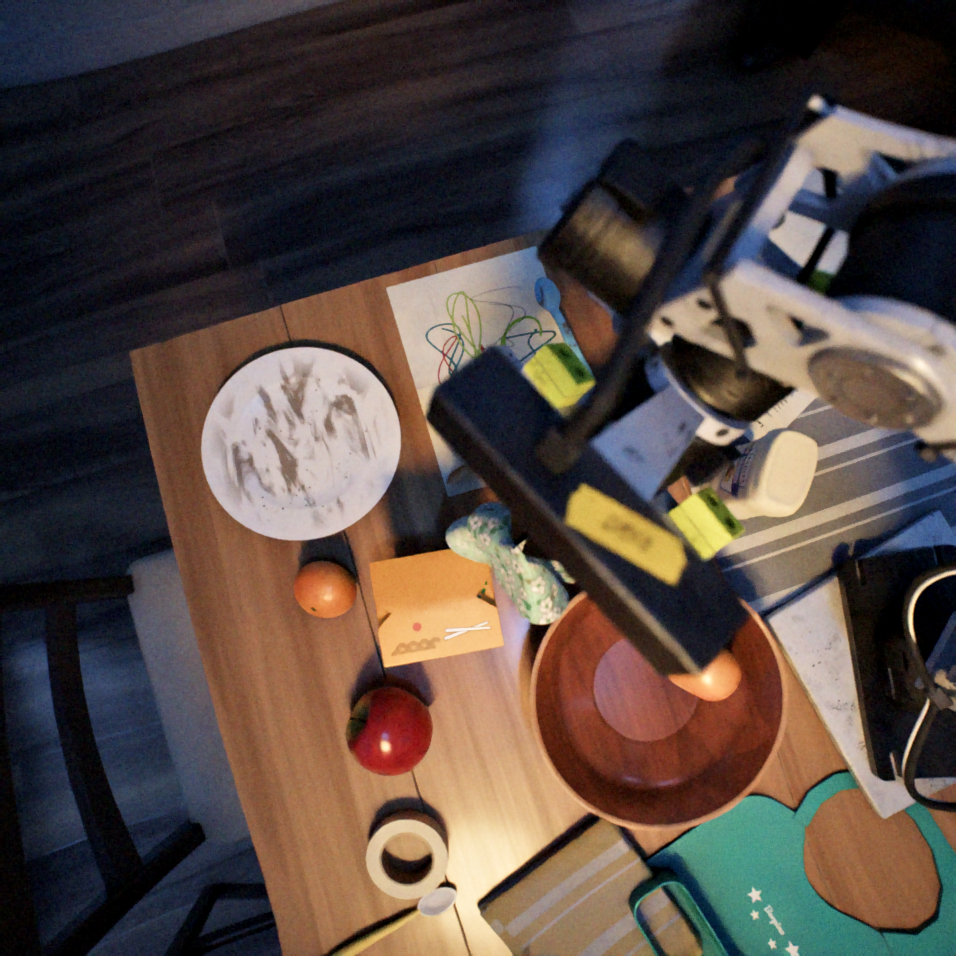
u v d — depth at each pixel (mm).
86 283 1488
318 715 611
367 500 633
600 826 576
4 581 1372
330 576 581
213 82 1578
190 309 1474
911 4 1296
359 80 1573
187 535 641
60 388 1445
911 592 451
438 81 1571
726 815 588
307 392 660
